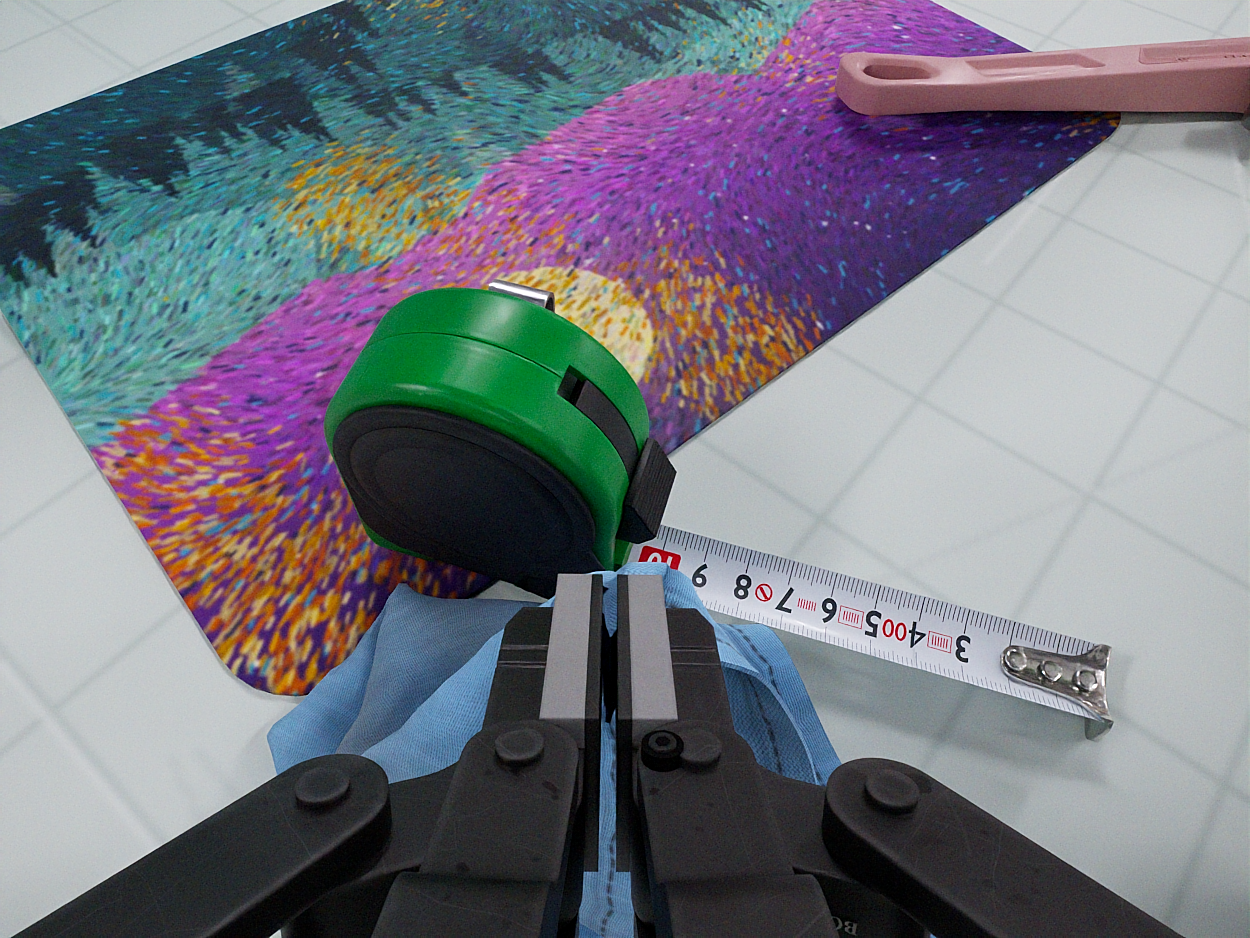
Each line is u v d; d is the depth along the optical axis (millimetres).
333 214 280
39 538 212
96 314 253
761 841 77
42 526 214
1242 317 262
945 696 193
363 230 275
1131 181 298
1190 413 240
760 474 227
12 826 175
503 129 307
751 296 261
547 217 280
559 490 154
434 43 337
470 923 63
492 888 66
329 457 226
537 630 119
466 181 290
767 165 298
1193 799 182
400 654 177
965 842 77
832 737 188
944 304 263
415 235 275
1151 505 223
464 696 144
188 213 279
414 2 355
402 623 182
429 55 333
